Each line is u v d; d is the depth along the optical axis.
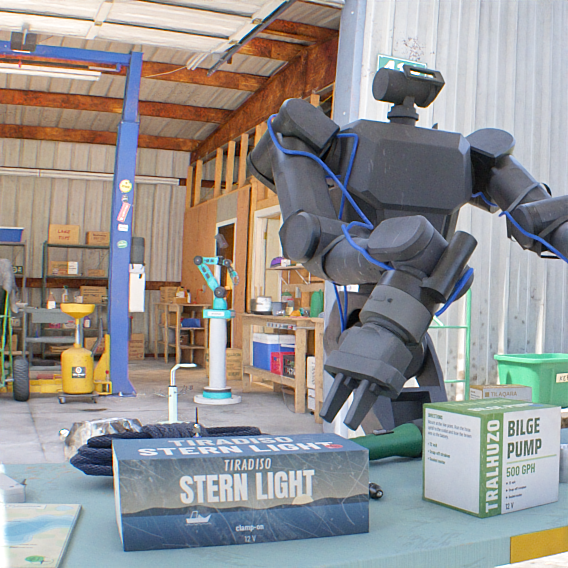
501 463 0.905
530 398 1.295
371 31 4.344
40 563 0.584
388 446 1.162
